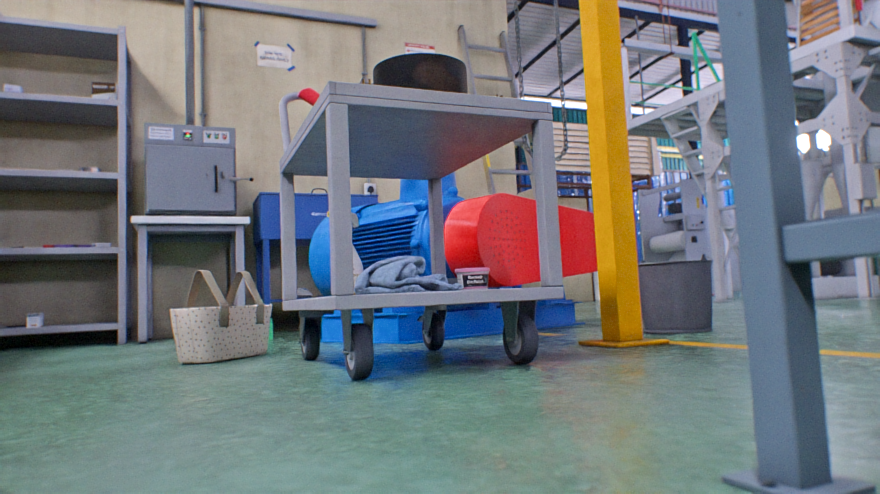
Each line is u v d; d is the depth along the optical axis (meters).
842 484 0.491
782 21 0.529
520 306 1.556
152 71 4.053
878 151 6.669
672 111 7.252
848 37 5.309
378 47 4.690
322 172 1.960
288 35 4.429
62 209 3.775
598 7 1.981
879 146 6.658
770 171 0.506
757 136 0.516
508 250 2.465
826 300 5.381
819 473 0.492
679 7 12.266
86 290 3.782
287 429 0.844
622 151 1.960
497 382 1.209
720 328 2.453
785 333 0.494
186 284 4.003
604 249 1.951
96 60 3.930
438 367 1.524
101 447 0.785
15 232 3.669
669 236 9.196
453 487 0.550
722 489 0.511
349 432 0.805
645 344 1.851
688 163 7.532
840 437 0.662
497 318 2.848
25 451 0.782
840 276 6.226
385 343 2.459
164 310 3.938
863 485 0.486
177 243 4.007
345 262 1.262
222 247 4.112
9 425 0.979
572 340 2.191
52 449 0.786
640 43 8.100
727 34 0.543
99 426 0.933
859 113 5.358
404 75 1.444
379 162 1.857
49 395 1.333
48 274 3.713
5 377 1.795
